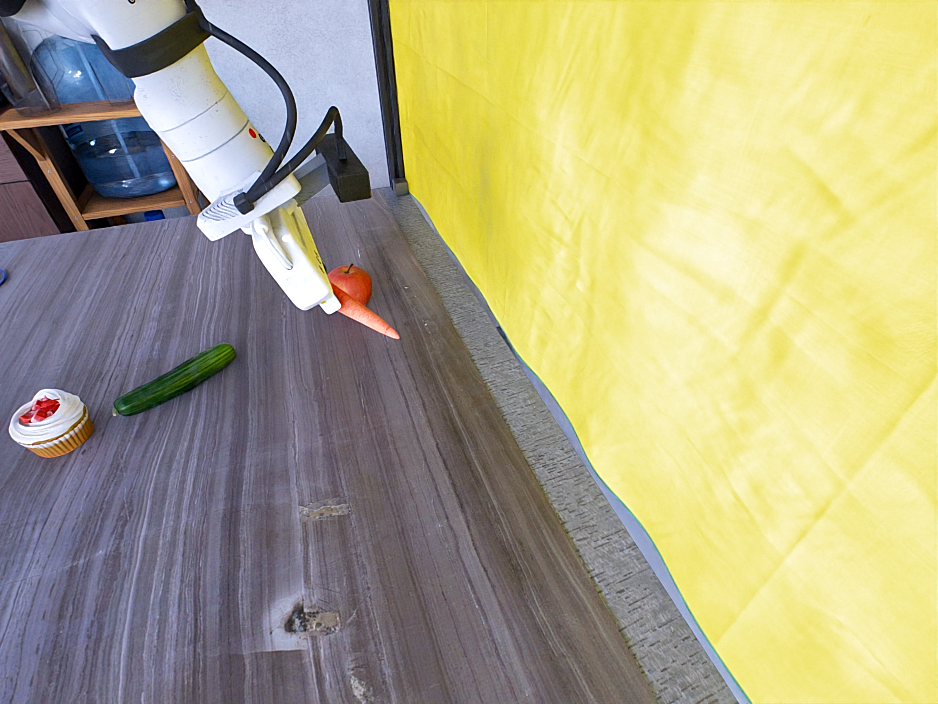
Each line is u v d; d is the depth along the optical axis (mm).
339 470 508
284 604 407
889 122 191
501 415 563
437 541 447
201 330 693
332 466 512
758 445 290
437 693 358
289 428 552
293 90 1787
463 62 599
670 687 360
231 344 668
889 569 230
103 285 787
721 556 344
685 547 389
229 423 559
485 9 505
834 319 228
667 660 373
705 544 361
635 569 426
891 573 230
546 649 379
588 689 358
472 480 496
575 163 415
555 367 556
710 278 300
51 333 693
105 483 500
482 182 633
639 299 364
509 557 435
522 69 454
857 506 237
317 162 479
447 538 449
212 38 1619
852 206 211
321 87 1813
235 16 1605
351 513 470
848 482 239
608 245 394
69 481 503
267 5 1617
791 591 289
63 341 678
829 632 271
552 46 400
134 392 550
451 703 353
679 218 307
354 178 444
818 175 223
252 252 862
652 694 355
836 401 235
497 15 479
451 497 482
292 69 1748
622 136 346
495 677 365
